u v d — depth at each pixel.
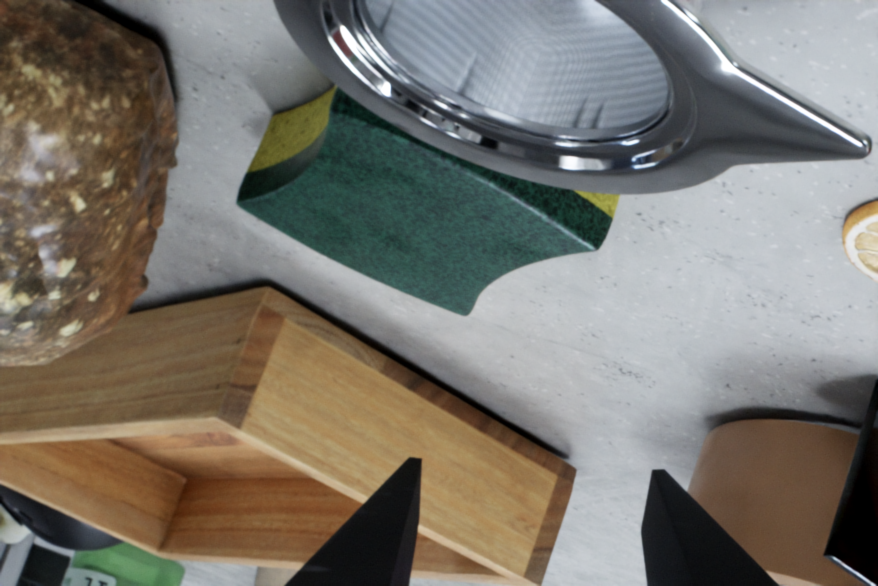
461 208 0.372
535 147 0.308
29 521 0.931
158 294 0.589
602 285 0.463
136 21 0.386
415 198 0.374
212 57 0.394
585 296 0.475
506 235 0.380
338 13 0.278
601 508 0.690
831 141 0.270
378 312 0.539
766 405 0.516
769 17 0.312
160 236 0.529
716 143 0.282
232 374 0.525
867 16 0.302
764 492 0.503
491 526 0.603
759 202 0.388
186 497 0.824
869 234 0.381
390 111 0.305
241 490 0.786
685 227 0.412
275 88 0.401
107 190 0.381
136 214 0.411
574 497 0.686
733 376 0.501
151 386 0.565
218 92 0.412
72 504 0.788
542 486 0.620
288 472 0.750
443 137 0.310
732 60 0.256
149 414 0.556
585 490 0.671
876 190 0.365
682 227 0.413
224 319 0.545
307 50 0.291
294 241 0.499
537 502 0.618
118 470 0.806
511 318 0.509
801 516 0.496
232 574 1.150
